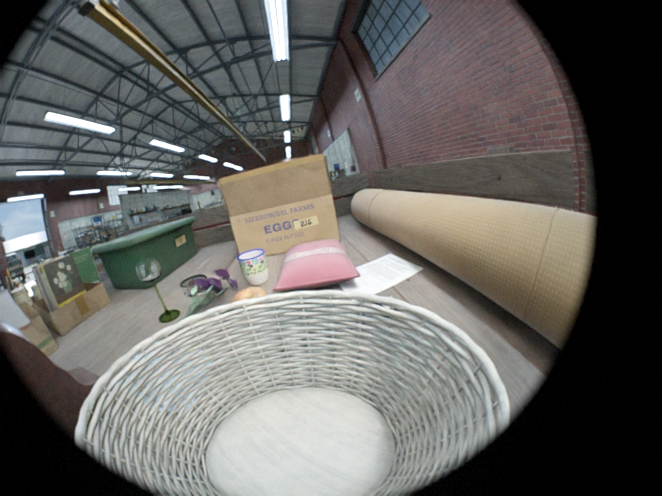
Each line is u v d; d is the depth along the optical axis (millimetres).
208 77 6870
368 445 73
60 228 5981
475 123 1422
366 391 156
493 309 161
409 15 1561
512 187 240
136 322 393
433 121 2247
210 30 3879
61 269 361
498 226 165
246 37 4287
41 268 275
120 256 615
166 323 395
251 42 4724
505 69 608
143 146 10965
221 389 167
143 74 5480
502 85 764
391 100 3198
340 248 514
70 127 4650
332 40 4203
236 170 19643
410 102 2638
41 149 3637
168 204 9220
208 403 145
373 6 2164
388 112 3490
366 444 76
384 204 594
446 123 1969
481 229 200
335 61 5111
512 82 582
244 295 472
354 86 4433
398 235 496
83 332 291
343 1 2577
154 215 7853
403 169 812
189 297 543
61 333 230
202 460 63
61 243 5874
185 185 20054
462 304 221
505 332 105
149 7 2191
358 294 174
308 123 12919
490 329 133
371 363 151
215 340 192
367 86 3919
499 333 113
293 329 206
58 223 5875
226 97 8724
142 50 935
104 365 196
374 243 660
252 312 210
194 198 20179
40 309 228
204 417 128
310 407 151
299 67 6283
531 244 94
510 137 941
